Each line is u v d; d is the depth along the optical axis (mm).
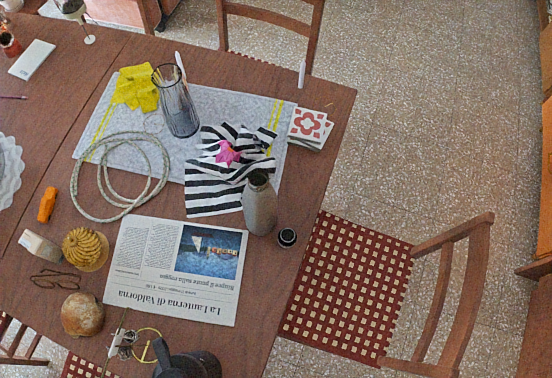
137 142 932
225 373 744
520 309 1515
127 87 976
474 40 2082
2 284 801
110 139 926
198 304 789
